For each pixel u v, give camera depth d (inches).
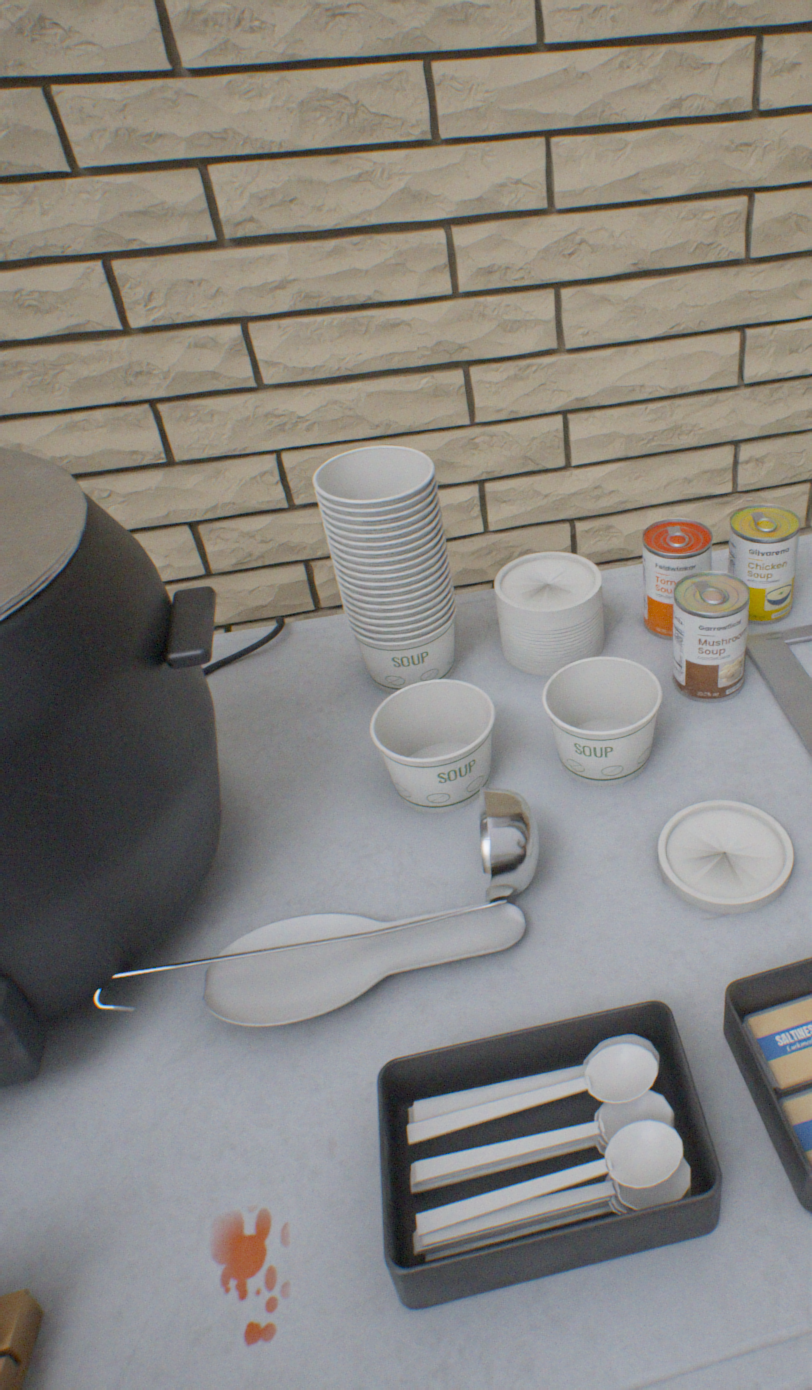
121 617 24.29
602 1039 25.54
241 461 41.74
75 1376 21.28
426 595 35.44
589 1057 25.35
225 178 35.76
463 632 40.89
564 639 37.59
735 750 34.90
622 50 36.58
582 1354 21.09
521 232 39.25
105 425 39.61
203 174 35.93
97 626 23.57
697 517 48.88
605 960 28.42
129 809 24.64
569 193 38.86
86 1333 21.83
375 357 40.58
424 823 32.73
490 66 35.80
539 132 37.80
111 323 37.60
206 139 35.00
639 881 30.55
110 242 36.07
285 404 40.83
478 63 35.67
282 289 38.31
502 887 28.68
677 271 42.08
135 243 36.28
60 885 23.59
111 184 35.04
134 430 39.99
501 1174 23.82
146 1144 24.87
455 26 34.88
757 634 39.72
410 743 34.79
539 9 35.57
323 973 28.18
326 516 33.63
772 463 48.15
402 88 35.53
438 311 40.16
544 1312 21.71
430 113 36.57
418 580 34.87
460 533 46.11
